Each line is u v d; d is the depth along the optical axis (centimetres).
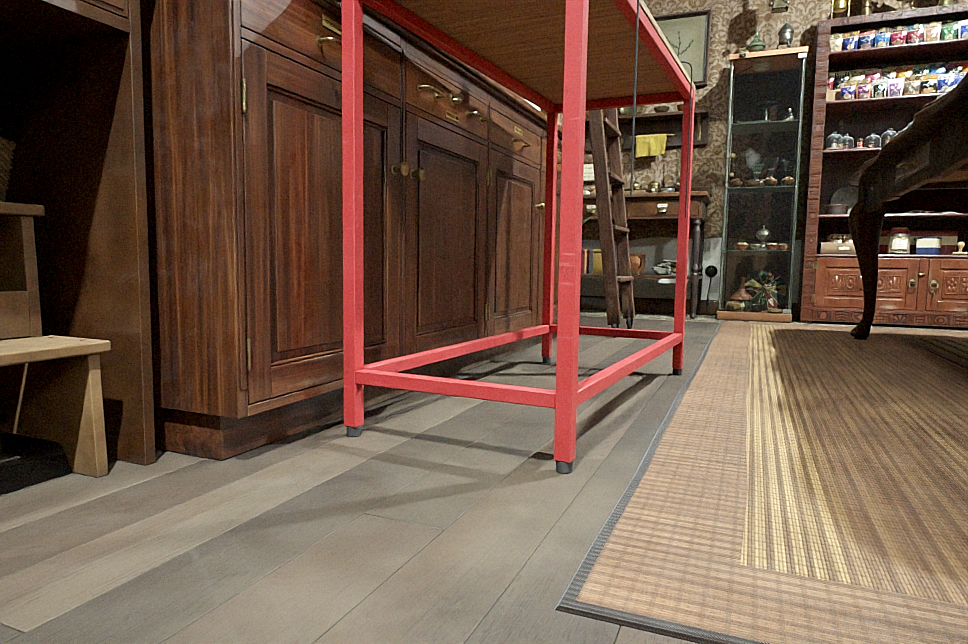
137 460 106.5
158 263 109.2
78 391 99.8
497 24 140.6
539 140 240.8
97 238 106.0
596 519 86.6
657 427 135.6
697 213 398.5
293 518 85.4
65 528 81.3
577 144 99.5
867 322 295.8
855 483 101.0
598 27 141.5
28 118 110.4
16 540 77.7
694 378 191.2
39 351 90.5
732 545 78.0
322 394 133.5
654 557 74.6
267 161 108.1
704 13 425.2
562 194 101.2
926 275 362.6
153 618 61.4
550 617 62.6
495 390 109.5
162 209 107.8
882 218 291.7
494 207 202.8
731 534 81.2
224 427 108.8
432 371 179.6
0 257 104.8
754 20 415.7
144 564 72.1
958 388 181.6
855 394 171.0
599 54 159.9
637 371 205.0
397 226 148.4
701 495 94.7
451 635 59.4
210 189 103.2
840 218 383.2
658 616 62.1
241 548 76.4
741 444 121.9
